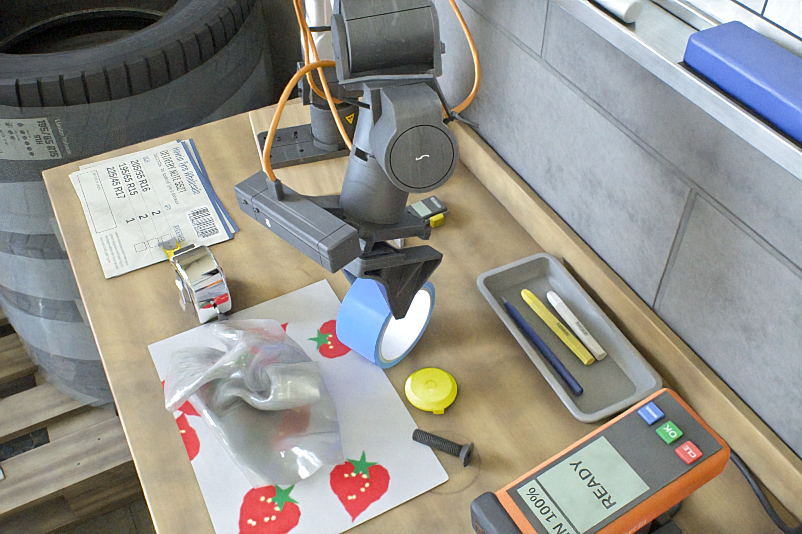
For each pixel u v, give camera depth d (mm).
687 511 685
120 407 767
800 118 470
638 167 730
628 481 521
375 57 609
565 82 788
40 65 1161
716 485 702
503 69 885
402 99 568
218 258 909
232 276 889
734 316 681
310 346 816
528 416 755
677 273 731
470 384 782
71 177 1013
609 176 774
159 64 1199
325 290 871
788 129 480
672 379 770
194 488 706
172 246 915
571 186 841
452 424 749
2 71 1152
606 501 514
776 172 587
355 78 605
